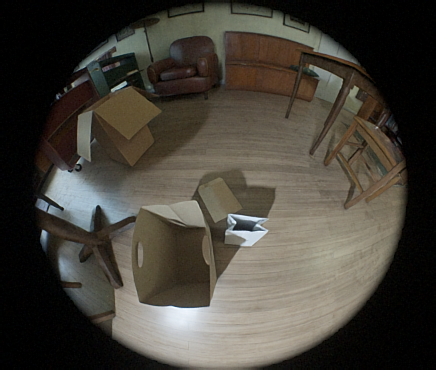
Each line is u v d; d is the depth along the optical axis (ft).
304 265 1.525
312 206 2.047
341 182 2.304
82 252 1.367
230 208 2.098
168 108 4.322
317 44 2.714
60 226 0.801
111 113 1.503
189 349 0.850
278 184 2.323
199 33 3.315
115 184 2.441
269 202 2.137
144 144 2.832
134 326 0.967
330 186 2.258
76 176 2.706
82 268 1.353
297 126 3.465
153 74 3.399
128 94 1.701
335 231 1.741
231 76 4.537
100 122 1.515
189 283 1.418
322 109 4.686
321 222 1.868
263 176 2.428
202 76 3.614
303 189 2.246
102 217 2.003
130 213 2.070
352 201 1.749
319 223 1.863
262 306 1.263
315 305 1.115
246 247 1.765
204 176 2.461
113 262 1.556
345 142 1.825
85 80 1.965
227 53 4.293
